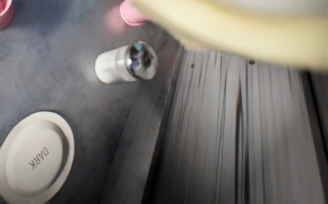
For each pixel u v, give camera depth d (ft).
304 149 0.456
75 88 1.034
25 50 1.015
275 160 0.486
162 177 0.720
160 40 1.347
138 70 0.774
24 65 0.981
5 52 0.971
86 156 0.917
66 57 1.088
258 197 0.470
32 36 1.062
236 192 0.511
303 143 0.463
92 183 0.881
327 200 0.396
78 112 0.988
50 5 1.190
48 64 1.031
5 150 0.783
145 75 0.779
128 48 0.829
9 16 1.053
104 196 0.852
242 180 0.517
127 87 1.160
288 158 0.469
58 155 0.823
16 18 1.069
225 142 0.612
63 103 0.978
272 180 0.468
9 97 0.895
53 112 0.942
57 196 0.811
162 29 1.433
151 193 0.717
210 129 0.681
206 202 0.554
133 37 1.344
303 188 0.420
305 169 0.435
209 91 0.785
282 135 0.506
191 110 0.801
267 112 0.567
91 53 1.161
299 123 0.492
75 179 0.861
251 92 0.642
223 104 0.699
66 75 1.044
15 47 1.001
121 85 1.150
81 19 1.237
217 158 0.602
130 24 1.367
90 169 0.901
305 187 0.418
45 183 0.767
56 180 0.806
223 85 0.748
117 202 0.770
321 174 0.421
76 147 0.917
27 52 1.014
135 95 1.158
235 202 0.500
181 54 1.079
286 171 0.458
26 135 0.811
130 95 1.145
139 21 1.301
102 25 1.282
